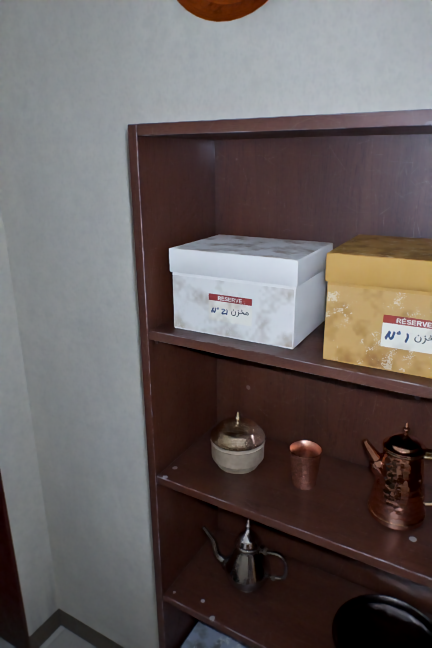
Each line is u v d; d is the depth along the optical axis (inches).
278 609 45.44
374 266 29.30
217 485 41.44
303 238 40.97
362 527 36.63
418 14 33.05
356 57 35.65
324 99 37.56
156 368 40.24
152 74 44.32
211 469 43.58
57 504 71.61
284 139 39.45
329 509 38.52
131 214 49.95
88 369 59.90
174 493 45.95
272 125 28.89
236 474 42.86
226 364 48.60
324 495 40.12
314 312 37.57
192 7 39.90
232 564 46.60
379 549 34.57
